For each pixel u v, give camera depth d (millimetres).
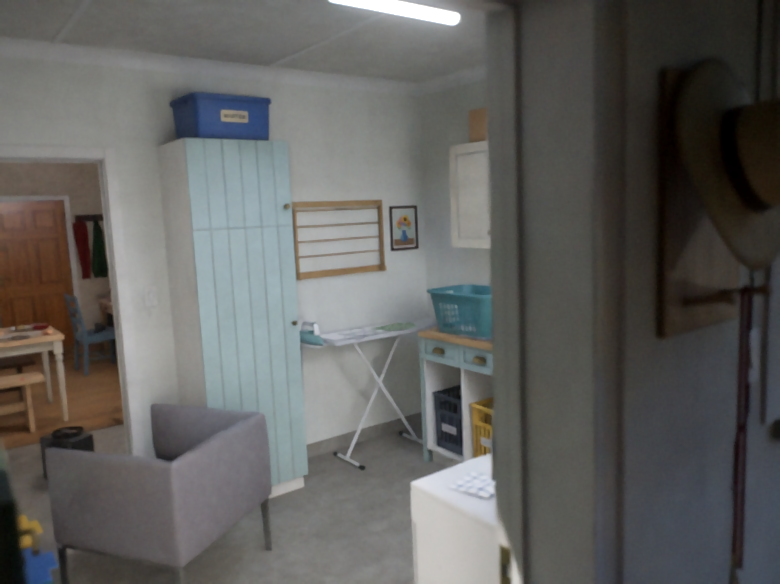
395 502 3678
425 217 4867
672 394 1222
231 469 2833
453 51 3758
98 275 8898
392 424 4836
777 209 1213
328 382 4466
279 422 3732
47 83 3282
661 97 1110
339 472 4140
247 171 3491
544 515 1191
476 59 3986
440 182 4687
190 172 3302
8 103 3185
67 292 8733
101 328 7405
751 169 1070
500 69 1155
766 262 1173
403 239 4762
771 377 1461
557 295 1109
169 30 3103
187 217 3363
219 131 3450
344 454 4446
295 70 4051
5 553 776
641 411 1138
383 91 4550
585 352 1075
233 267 3485
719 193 1091
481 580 1726
